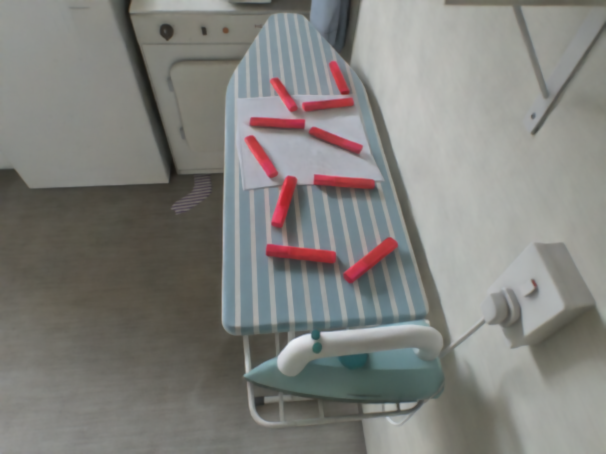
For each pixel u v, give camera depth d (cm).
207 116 163.1
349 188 82.0
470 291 60.0
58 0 120.0
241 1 133.2
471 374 60.9
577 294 37.4
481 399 58.3
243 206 77.8
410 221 83.1
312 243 74.0
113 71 140.2
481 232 56.1
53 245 170.1
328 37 125.2
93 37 129.9
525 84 45.2
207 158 186.9
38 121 153.7
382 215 78.6
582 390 39.2
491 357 55.1
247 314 65.5
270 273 70.0
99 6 122.5
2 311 152.7
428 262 75.0
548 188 42.5
